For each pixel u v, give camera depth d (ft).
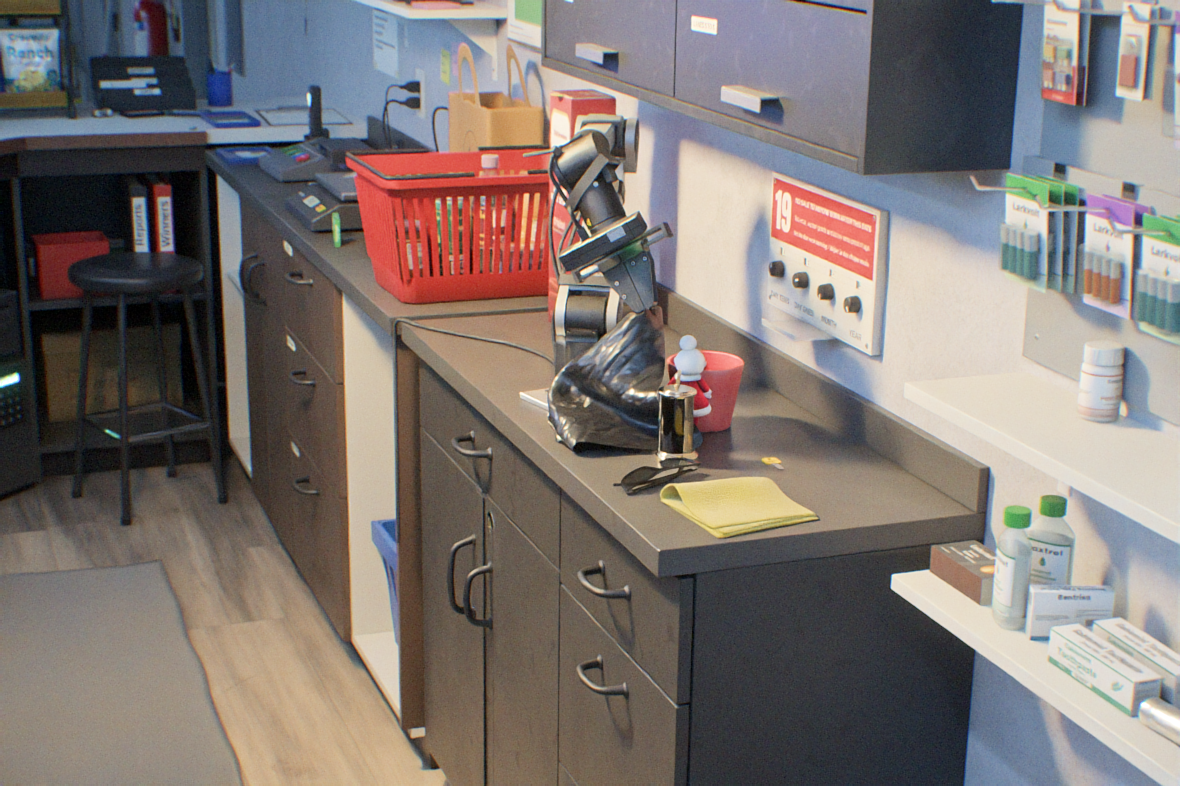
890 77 7.187
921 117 7.287
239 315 17.204
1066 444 6.586
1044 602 6.910
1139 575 6.959
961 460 7.965
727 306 10.200
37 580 14.845
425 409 10.919
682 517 7.758
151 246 17.457
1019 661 6.773
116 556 15.483
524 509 9.309
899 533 7.781
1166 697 6.427
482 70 13.929
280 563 15.421
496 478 9.710
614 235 8.374
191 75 27.431
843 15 7.316
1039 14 7.219
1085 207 6.546
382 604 13.217
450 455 10.504
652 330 8.632
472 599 10.358
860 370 8.846
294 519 14.548
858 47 7.229
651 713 7.912
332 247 12.797
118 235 18.733
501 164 12.021
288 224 13.534
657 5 9.036
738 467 8.410
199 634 14.000
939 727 8.156
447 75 14.785
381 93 16.796
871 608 7.840
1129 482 6.197
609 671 8.357
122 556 15.486
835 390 8.988
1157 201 6.463
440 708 11.249
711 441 8.773
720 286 10.262
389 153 11.749
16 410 16.569
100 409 18.016
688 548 7.431
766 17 7.948
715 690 7.674
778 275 9.382
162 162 16.723
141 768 11.914
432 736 11.498
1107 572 7.146
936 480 8.176
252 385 15.755
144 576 14.986
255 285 15.178
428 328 10.646
